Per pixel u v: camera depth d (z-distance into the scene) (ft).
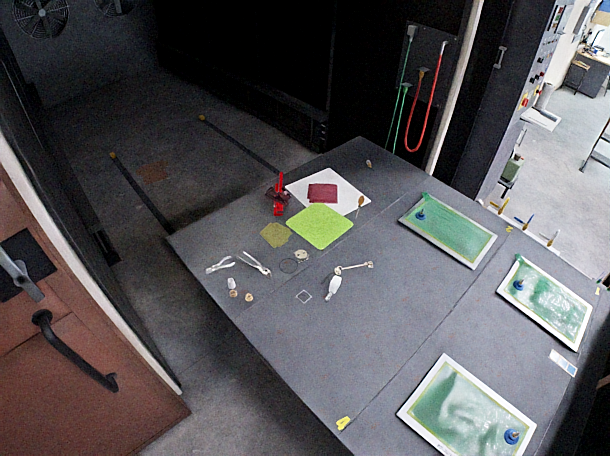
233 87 12.202
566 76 16.895
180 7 12.705
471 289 4.792
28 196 2.145
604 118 15.121
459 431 3.329
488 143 6.814
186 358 6.069
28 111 5.203
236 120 12.244
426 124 7.367
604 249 8.194
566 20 5.371
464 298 4.683
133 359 3.432
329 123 9.821
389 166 6.865
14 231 1.823
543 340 4.169
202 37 12.638
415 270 5.029
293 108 10.311
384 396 3.734
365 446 3.342
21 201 1.930
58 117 12.917
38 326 2.325
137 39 14.925
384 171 6.737
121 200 9.090
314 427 5.296
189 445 4.992
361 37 7.404
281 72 10.231
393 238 5.474
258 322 4.386
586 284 4.831
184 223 8.509
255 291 4.719
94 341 2.879
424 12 5.938
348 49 7.880
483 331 4.307
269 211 5.845
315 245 5.326
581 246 8.258
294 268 5.014
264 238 5.375
